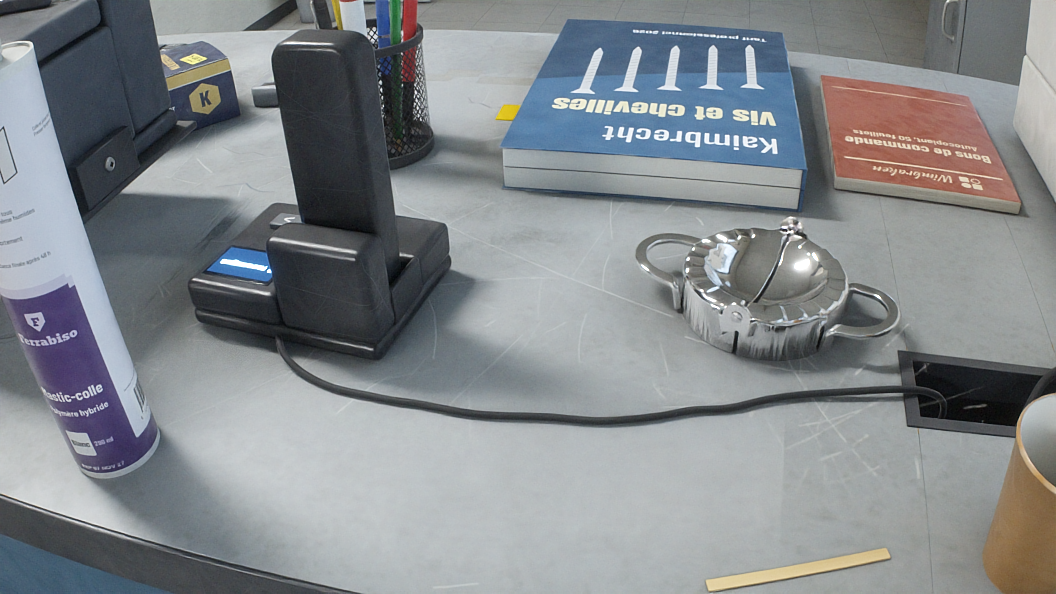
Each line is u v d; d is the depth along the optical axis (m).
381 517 0.389
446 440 0.427
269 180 0.659
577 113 0.646
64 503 0.398
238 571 0.367
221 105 0.750
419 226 0.520
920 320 0.484
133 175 0.554
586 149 0.596
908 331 0.476
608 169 0.601
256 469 0.415
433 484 0.404
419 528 0.383
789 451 0.409
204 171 0.681
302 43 0.401
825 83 0.745
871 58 3.371
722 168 0.581
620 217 0.588
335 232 0.449
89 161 0.507
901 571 0.346
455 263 0.552
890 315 0.453
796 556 0.358
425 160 0.670
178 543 0.378
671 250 0.553
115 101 0.536
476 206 0.608
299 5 3.925
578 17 3.816
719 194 0.594
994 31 2.213
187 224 0.612
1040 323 0.475
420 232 0.514
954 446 0.402
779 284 0.492
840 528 0.368
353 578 0.362
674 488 0.395
